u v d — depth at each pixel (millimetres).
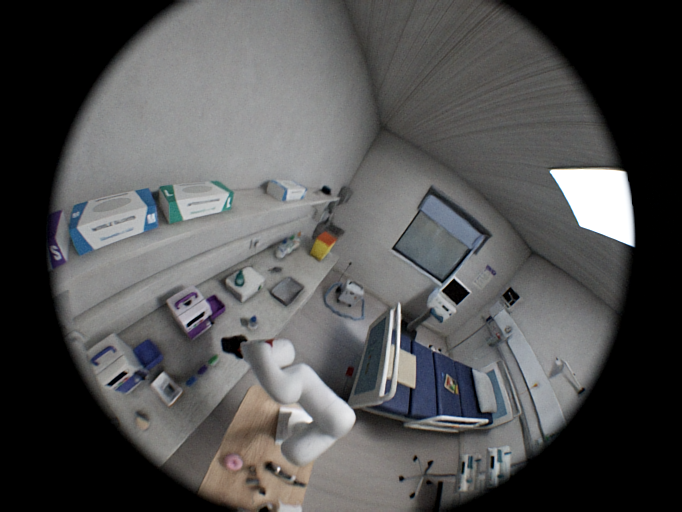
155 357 271
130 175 181
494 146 726
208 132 354
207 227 371
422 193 2098
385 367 838
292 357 327
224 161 495
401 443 755
